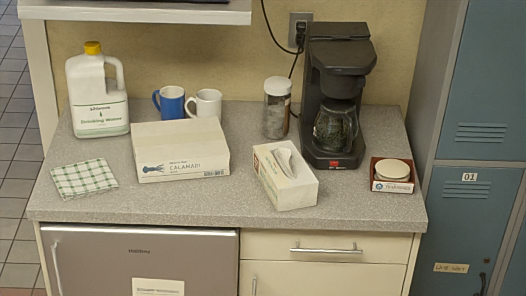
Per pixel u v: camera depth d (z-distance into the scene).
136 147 2.222
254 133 2.420
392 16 2.371
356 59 2.093
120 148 2.347
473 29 1.995
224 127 2.443
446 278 2.557
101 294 2.322
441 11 2.143
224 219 2.123
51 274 2.274
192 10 1.946
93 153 2.324
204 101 2.370
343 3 2.348
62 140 2.374
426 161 2.268
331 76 2.110
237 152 2.341
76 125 2.347
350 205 2.155
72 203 2.142
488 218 2.391
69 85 2.264
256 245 2.232
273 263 2.275
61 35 2.441
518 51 2.031
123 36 2.437
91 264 2.244
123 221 2.137
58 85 2.556
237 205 2.147
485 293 2.597
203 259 2.220
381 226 2.124
